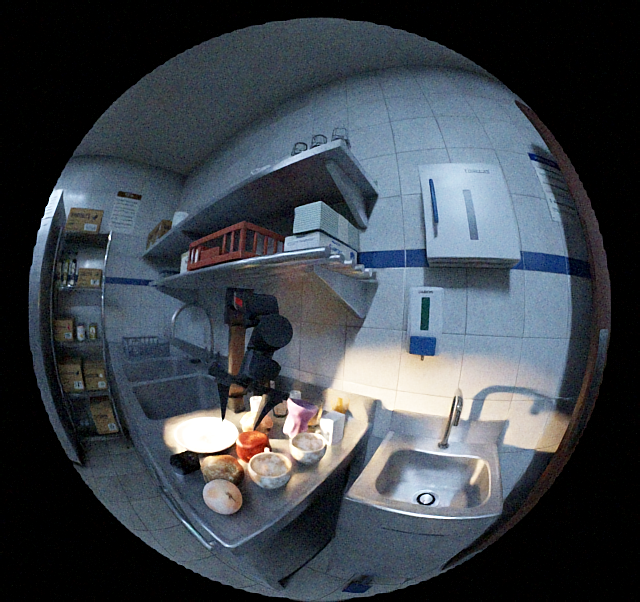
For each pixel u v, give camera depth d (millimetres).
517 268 454
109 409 1007
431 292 534
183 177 1784
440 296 521
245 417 601
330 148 459
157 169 1488
